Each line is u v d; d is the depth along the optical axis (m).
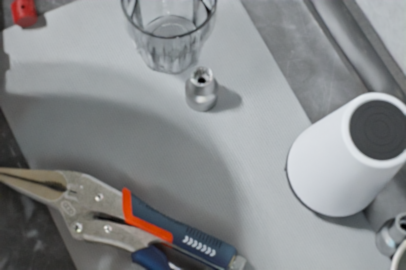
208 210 1.062
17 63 1.117
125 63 1.119
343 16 1.082
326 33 1.137
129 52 1.124
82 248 1.047
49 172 1.059
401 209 1.070
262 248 1.049
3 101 1.102
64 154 1.082
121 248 1.035
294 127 1.096
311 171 0.997
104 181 1.072
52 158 1.080
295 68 1.124
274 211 1.063
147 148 1.085
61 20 1.136
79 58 1.120
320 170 0.983
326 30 1.137
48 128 1.092
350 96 1.113
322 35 1.139
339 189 0.984
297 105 1.104
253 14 1.147
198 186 1.071
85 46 1.126
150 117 1.097
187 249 1.027
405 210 1.070
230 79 1.114
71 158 1.080
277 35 1.138
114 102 1.103
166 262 1.021
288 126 1.096
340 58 1.129
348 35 1.092
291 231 1.056
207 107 1.094
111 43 1.127
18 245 1.051
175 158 1.082
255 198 1.068
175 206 1.063
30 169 1.075
